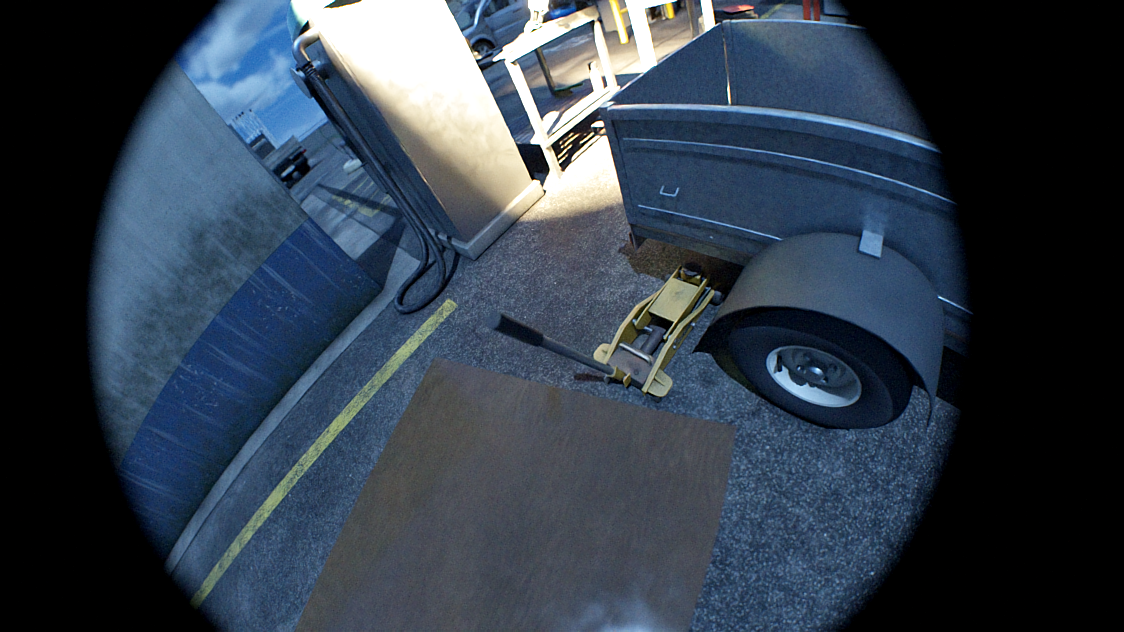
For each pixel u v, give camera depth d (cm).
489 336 131.0
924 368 31.5
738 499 65.0
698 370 88.4
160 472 123.9
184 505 138.1
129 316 98.8
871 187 37.4
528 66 491.2
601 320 113.4
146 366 110.3
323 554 97.3
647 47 134.5
